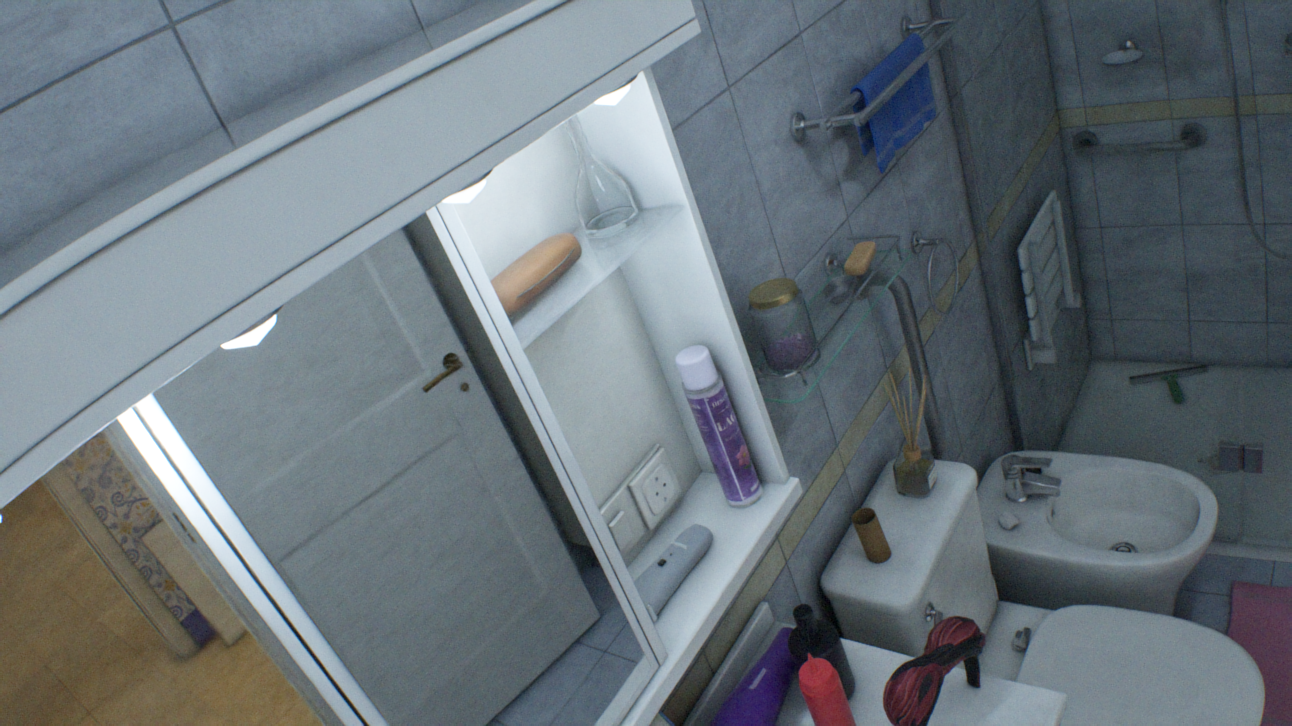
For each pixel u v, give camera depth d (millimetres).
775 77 1451
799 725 1293
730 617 1405
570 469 899
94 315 489
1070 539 2138
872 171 1735
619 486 1172
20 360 457
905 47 1669
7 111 622
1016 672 1725
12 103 625
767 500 1213
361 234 622
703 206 1311
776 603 1512
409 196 655
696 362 1114
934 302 1872
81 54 664
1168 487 2034
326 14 836
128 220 496
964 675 1269
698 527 1170
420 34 863
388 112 635
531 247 1038
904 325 1703
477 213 975
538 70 745
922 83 1722
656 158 1022
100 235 483
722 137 1342
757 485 1216
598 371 1135
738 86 1370
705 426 1158
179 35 729
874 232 1753
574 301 1096
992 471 2244
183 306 530
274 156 571
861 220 1708
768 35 1430
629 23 832
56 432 474
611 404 1156
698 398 1135
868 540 1556
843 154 1641
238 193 553
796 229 1521
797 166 1516
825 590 1582
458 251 782
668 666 1023
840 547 1648
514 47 724
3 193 625
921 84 1720
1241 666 1484
